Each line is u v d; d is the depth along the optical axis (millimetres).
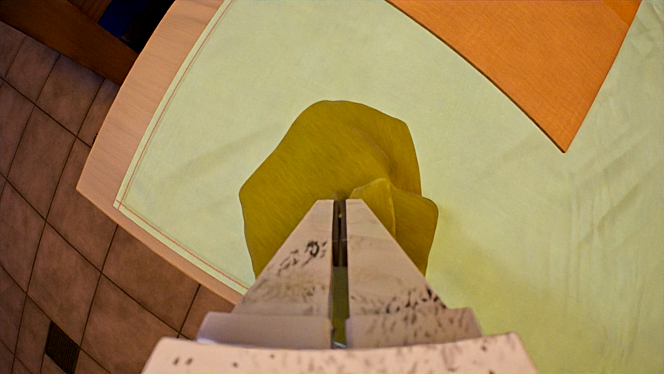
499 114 216
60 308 1019
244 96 225
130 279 1012
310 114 207
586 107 209
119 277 1014
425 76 220
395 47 222
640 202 205
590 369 197
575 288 204
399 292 78
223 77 227
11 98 1107
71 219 1041
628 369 194
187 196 222
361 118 207
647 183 205
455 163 215
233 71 227
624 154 208
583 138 211
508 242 209
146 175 225
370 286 81
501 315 206
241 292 215
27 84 1105
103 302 1011
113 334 1001
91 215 1037
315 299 77
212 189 221
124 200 224
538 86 211
